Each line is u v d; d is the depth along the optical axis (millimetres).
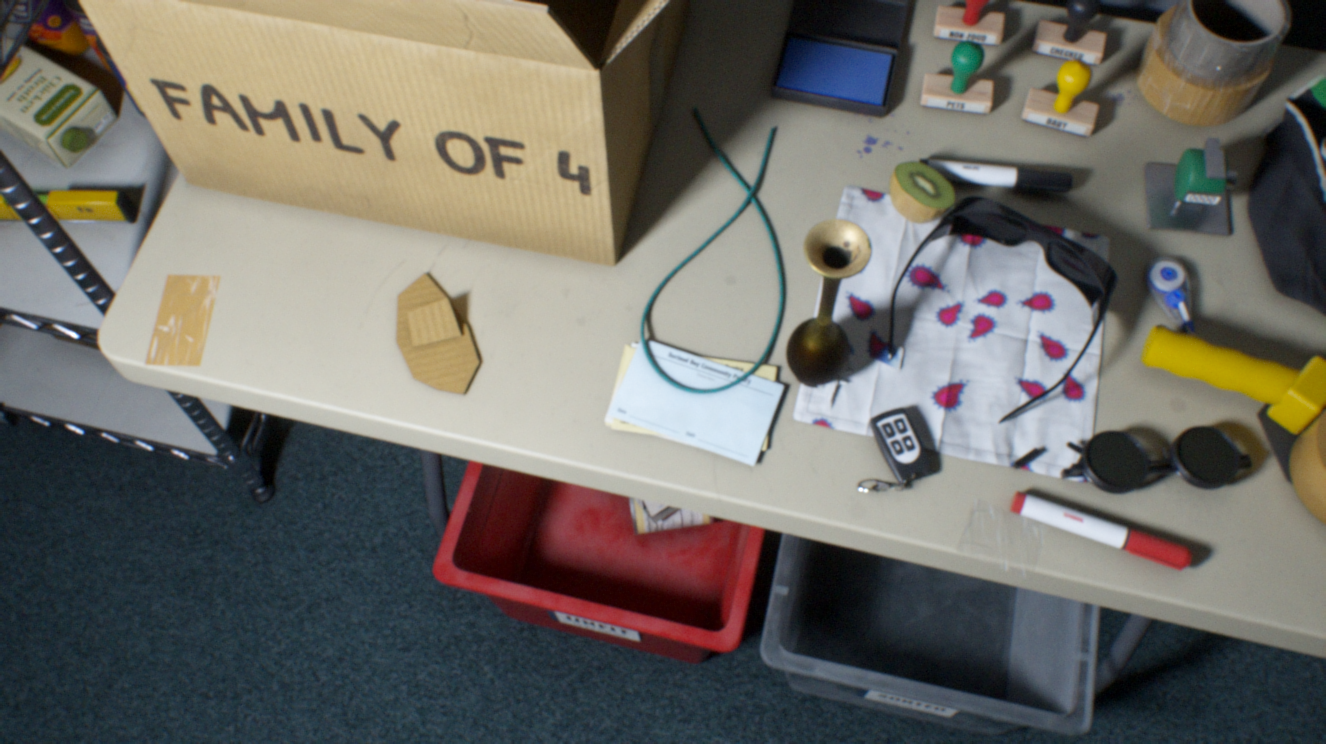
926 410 1030
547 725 1690
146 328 1085
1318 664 1703
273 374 1061
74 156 1508
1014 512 982
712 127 1171
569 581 1780
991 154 1149
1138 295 1077
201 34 944
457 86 927
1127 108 1169
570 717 1694
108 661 1745
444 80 924
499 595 1499
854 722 1682
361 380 1057
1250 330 1059
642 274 1098
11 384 1779
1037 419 1024
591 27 1220
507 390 1049
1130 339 1057
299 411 1068
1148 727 1670
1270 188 1103
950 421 1025
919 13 1229
